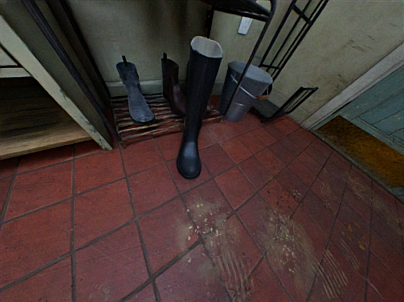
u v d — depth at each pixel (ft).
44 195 0.935
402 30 1.481
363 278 1.067
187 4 1.366
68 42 1.074
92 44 1.235
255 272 0.939
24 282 0.639
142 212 1.038
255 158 1.831
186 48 1.787
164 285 0.782
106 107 1.803
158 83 1.984
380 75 1.767
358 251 1.238
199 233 1.040
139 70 1.703
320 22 2.134
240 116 2.217
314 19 1.926
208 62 0.726
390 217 1.698
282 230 1.201
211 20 1.552
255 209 1.297
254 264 0.971
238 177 1.526
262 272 0.948
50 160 1.119
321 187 1.763
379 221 1.593
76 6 0.982
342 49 2.032
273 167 1.783
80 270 0.732
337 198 1.691
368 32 1.729
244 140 2.055
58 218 0.868
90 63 1.353
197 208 1.169
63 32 1.025
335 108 2.404
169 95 1.779
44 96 1.269
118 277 0.755
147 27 1.361
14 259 0.683
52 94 0.692
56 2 0.910
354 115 2.204
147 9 1.236
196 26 1.608
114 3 1.084
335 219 1.450
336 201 1.648
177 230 1.014
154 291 0.756
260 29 2.138
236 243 1.046
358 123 2.193
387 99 1.813
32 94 1.250
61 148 1.224
